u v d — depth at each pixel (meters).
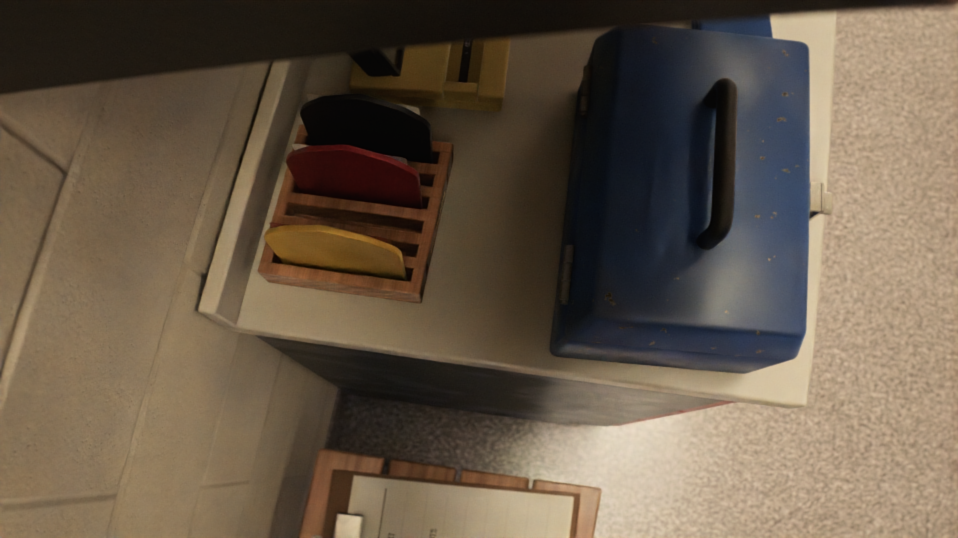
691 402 0.889
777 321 0.583
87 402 0.504
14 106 0.367
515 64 0.804
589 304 0.593
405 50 0.766
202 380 0.725
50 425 0.461
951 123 1.774
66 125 0.416
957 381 1.617
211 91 0.609
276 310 0.737
